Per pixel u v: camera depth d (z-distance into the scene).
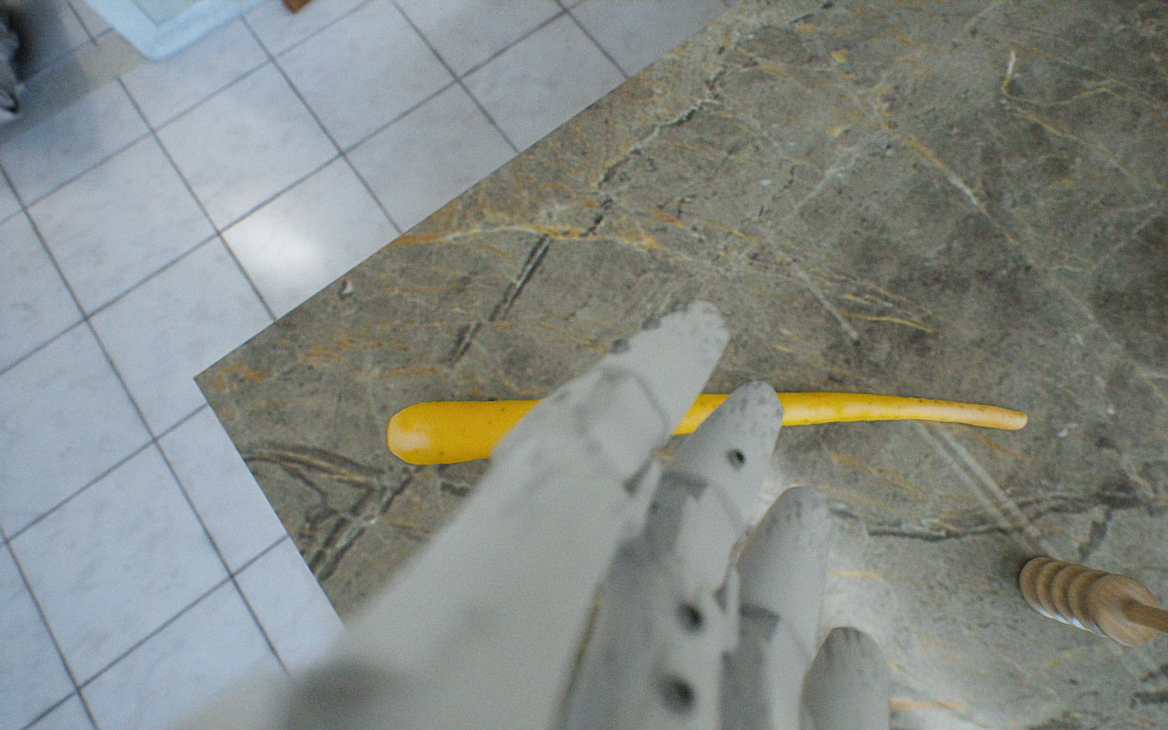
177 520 0.896
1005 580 0.163
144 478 0.912
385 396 0.178
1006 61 0.205
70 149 1.060
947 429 0.173
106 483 0.911
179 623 0.859
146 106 1.080
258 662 0.845
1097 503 0.168
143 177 1.043
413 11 1.125
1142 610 0.132
